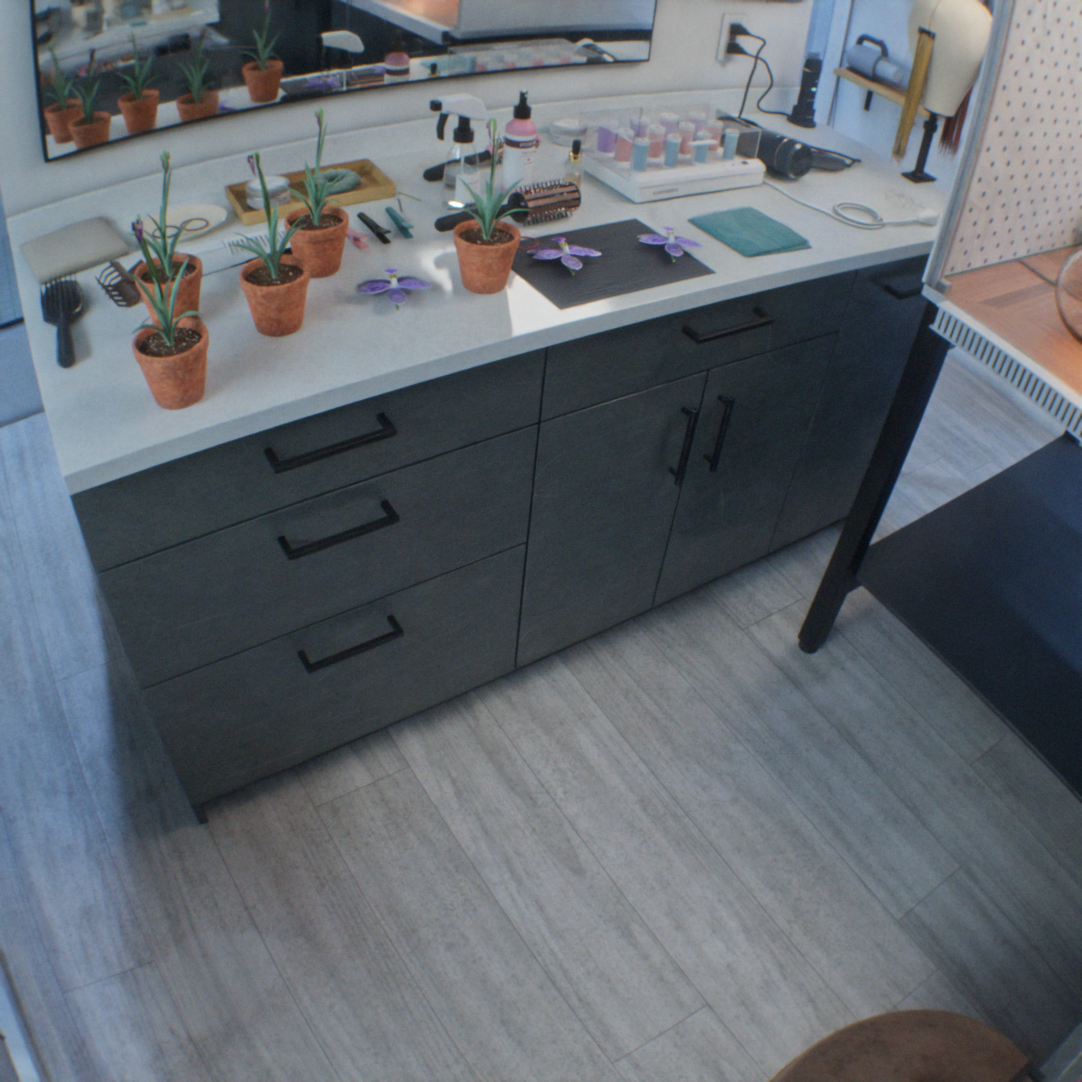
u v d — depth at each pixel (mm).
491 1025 1326
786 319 1490
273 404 1022
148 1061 1193
